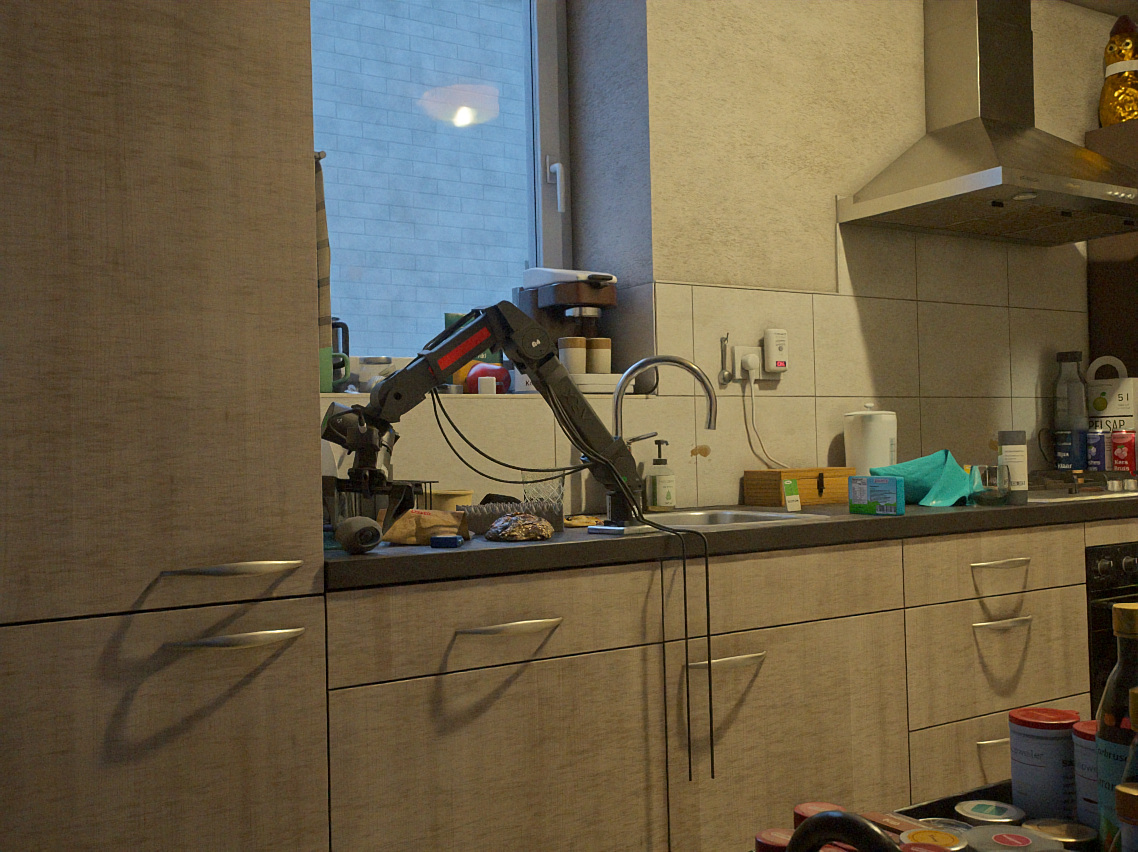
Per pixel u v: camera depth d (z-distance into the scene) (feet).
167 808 4.927
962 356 10.770
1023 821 3.317
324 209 5.774
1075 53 11.879
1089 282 11.844
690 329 9.007
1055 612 8.314
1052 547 8.316
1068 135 11.785
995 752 7.908
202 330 5.056
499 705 5.815
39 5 4.737
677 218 8.997
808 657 6.985
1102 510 8.622
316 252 5.350
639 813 6.270
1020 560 7.936
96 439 4.808
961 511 7.775
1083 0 11.786
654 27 8.920
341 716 5.358
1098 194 9.206
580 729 6.076
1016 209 9.585
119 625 4.839
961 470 8.593
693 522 8.357
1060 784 3.414
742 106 9.394
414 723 5.558
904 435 10.312
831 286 9.898
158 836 4.904
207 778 5.020
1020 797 3.479
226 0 5.154
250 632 5.137
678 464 8.907
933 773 7.562
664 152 8.943
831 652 7.091
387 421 6.150
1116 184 9.372
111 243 4.861
